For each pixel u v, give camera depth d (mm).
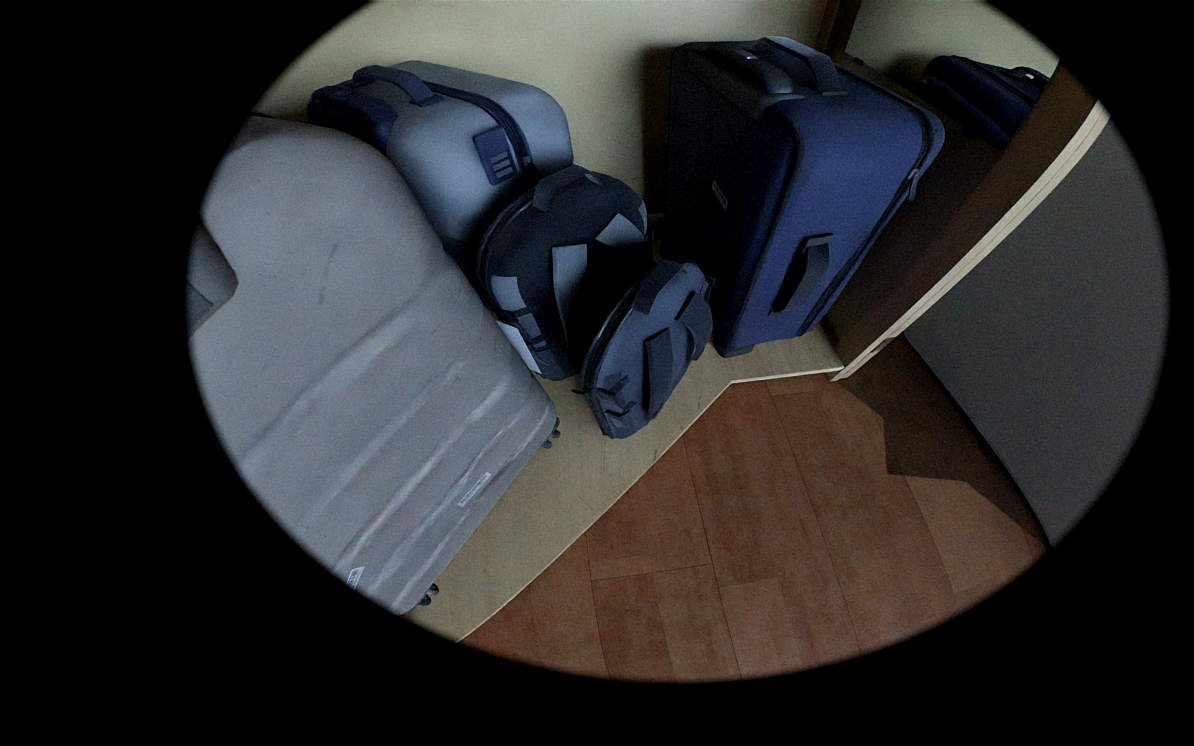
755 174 447
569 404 728
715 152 523
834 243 529
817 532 669
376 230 203
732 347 750
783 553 644
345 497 256
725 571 621
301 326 184
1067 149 334
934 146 407
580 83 726
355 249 195
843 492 718
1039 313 622
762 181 440
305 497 220
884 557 639
